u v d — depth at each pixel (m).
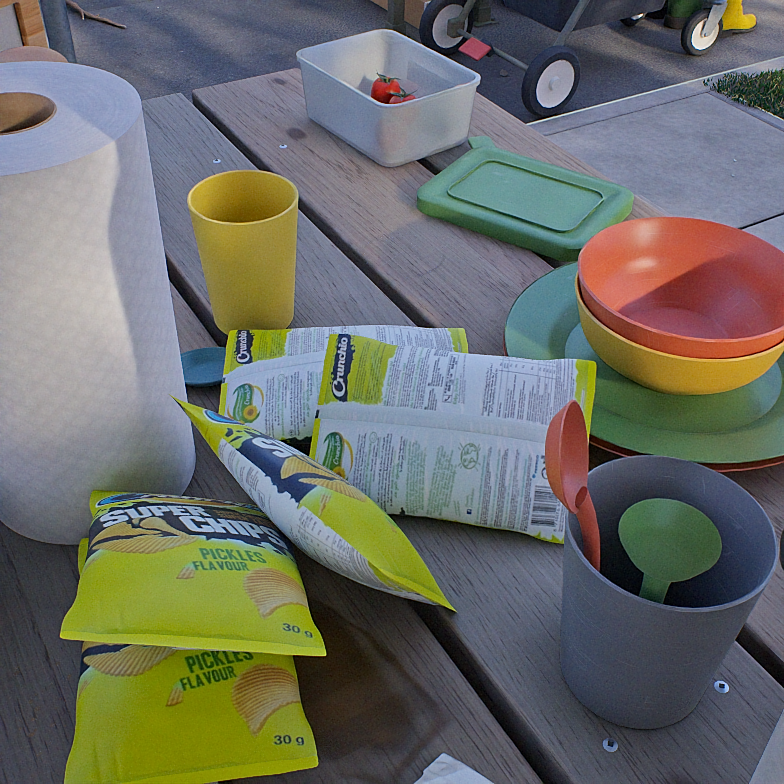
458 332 0.688
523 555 0.567
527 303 0.714
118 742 0.435
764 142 2.638
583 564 0.428
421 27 2.950
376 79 0.997
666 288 0.705
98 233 0.461
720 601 0.487
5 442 0.522
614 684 0.462
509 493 0.564
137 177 0.474
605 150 2.591
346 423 0.592
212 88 1.047
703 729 0.485
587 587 0.434
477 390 0.575
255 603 0.431
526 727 0.487
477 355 0.591
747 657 0.517
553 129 2.681
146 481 0.563
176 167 0.913
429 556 0.565
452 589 0.548
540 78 2.642
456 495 0.568
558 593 0.547
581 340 0.704
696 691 0.466
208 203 0.698
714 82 2.931
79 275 0.466
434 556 0.566
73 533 0.563
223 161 0.924
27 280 0.456
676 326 0.686
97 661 0.465
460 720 0.487
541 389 0.577
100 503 0.518
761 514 0.451
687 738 0.481
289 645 0.421
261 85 1.054
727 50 3.119
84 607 0.413
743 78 2.955
